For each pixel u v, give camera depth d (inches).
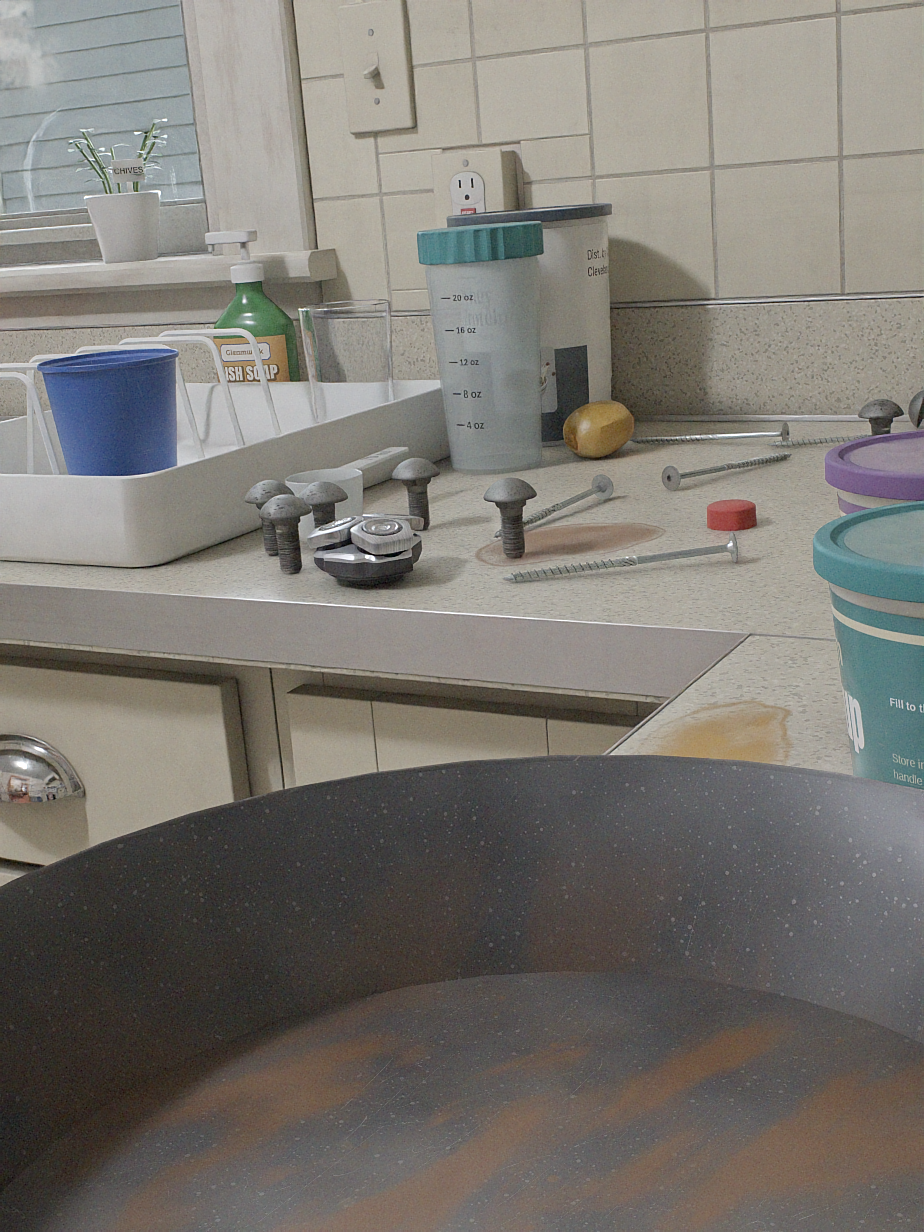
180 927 14.44
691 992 14.59
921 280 51.08
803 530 37.94
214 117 61.54
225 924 14.67
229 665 39.10
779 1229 11.28
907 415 51.60
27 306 68.58
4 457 51.32
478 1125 12.82
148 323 65.58
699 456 48.53
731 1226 11.36
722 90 52.49
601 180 55.34
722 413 54.74
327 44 59.02
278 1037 14.41
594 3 53.77
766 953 14.52
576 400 52.13
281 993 14.72
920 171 50.20
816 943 14.29
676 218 54.41
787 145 51.96
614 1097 13.05
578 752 34.04
